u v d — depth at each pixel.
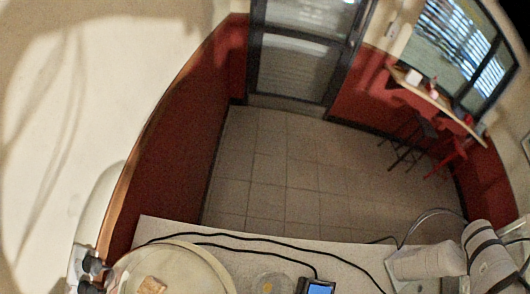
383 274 0.431
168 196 0.720
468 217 1.388
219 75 1.215
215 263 0.367
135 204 0.478
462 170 1.573
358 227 1.425
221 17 0.876
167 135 0.620
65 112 0.197
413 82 0.999
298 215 1.454
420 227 1.433
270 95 1.787
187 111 0.767
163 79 0.493
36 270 0.156
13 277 0.107
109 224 0.356
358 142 1.853
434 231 1.412
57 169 0.205
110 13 0.192
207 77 0.943
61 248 0.219
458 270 0.204
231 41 1.293
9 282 0.097
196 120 0.922
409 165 1.786
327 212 1.475
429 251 0.309
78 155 0.249
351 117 1.811
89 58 0.204
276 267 0.443
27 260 0.141
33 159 0.154
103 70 0.250
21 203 0.138
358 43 1.060
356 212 1.484
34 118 0.140
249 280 0.427
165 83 0.513
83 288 0.242
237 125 1.834
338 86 1.512
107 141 0.324
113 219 0.370
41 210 0.177
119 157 0.377
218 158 1.649
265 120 1.886
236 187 1.535
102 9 0.169
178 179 0.810
